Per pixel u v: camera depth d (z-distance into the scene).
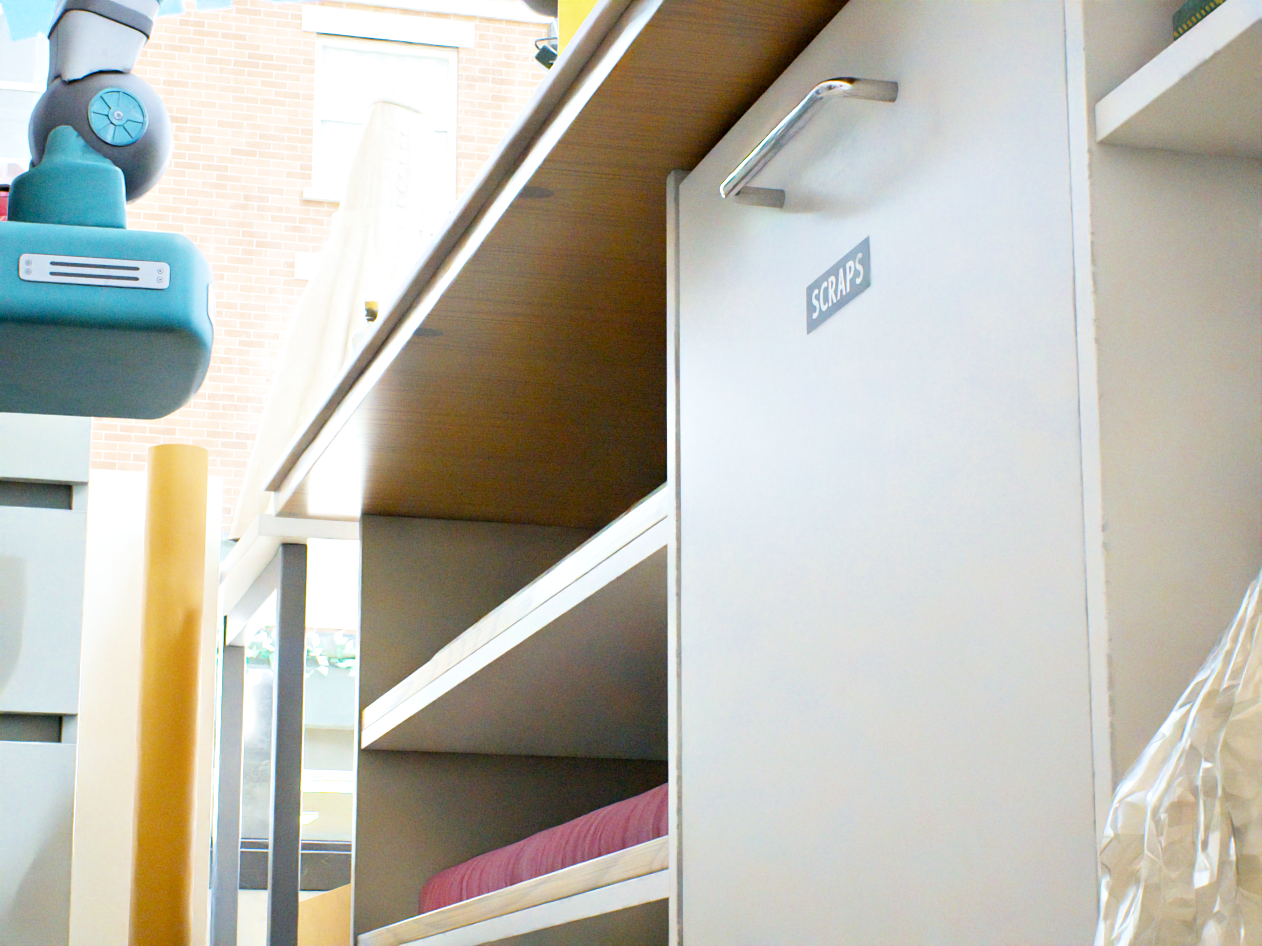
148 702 2.950
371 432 2.540
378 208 3.204
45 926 2.514
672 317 1.807
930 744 1.336
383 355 2.336
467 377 2.349
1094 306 1.183
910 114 1.415
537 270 2.049
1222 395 1.190
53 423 2.617
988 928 1.255
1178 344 1.190
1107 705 1.146
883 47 1.459
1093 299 1.184
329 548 2.991
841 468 1.482
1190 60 1.117
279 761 2.907
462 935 2.319
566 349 2.262
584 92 1.715
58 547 2.593
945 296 1.353
